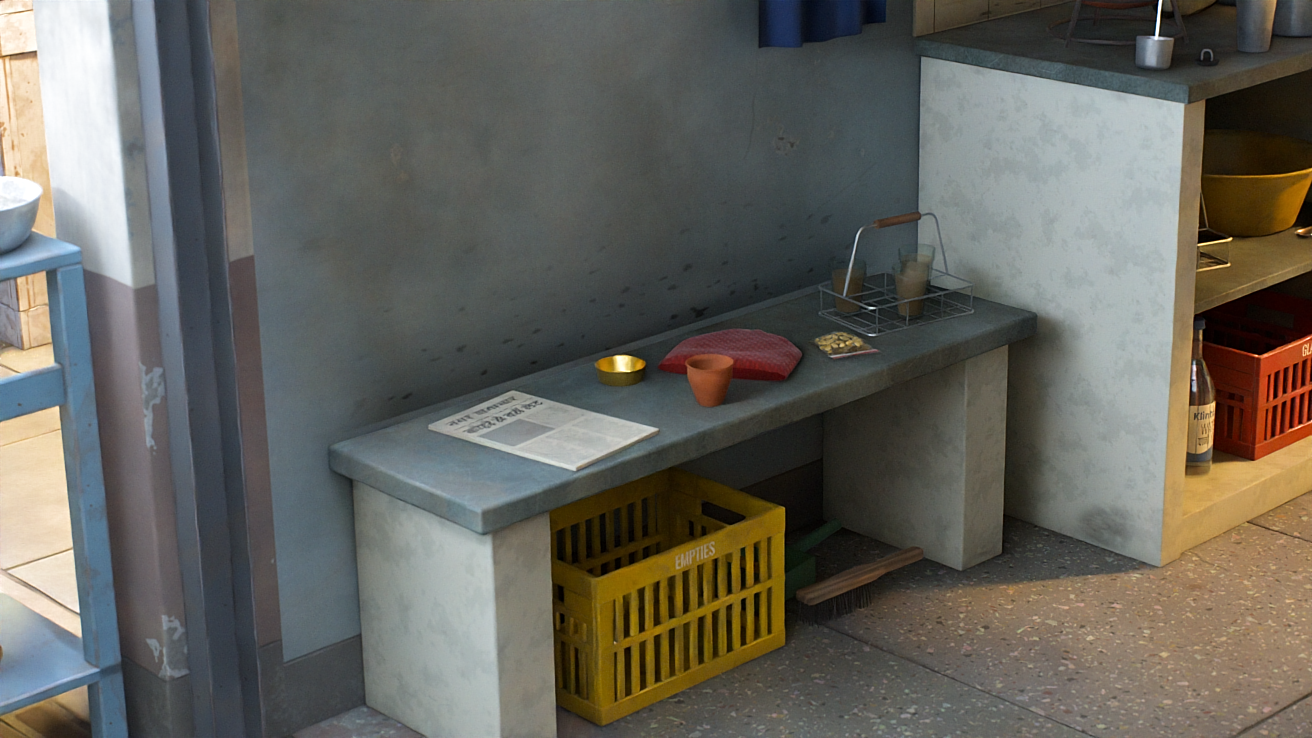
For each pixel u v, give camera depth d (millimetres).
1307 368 4524
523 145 3745
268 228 3453
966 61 4227
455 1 3592
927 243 4420
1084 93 4080
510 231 3766
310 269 3520
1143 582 4143
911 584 4156
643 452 3555
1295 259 4356
